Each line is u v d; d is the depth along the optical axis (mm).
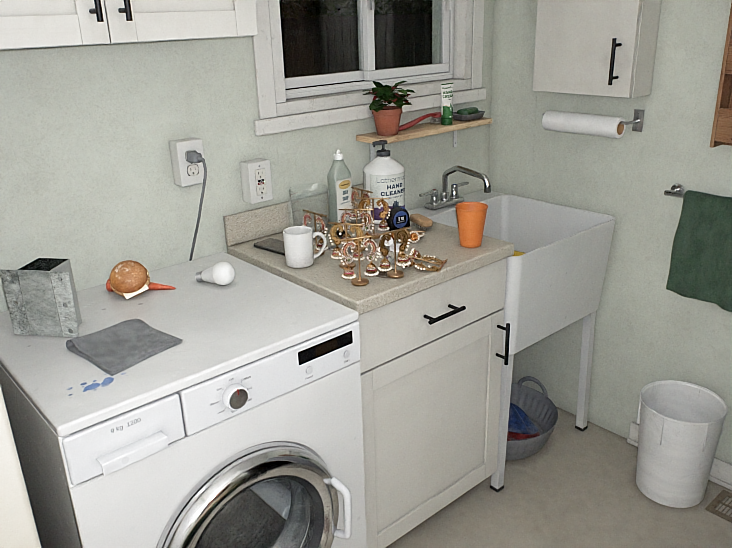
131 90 1726
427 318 1802
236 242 2024
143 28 1399
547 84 2300
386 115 2182
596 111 2339
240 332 1442
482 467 2203
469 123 2427
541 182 2584
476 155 2687
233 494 1355
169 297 1633
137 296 1645
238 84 1921
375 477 1862
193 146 1823
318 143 2158
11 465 1040
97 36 1344
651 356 2423
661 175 2225
